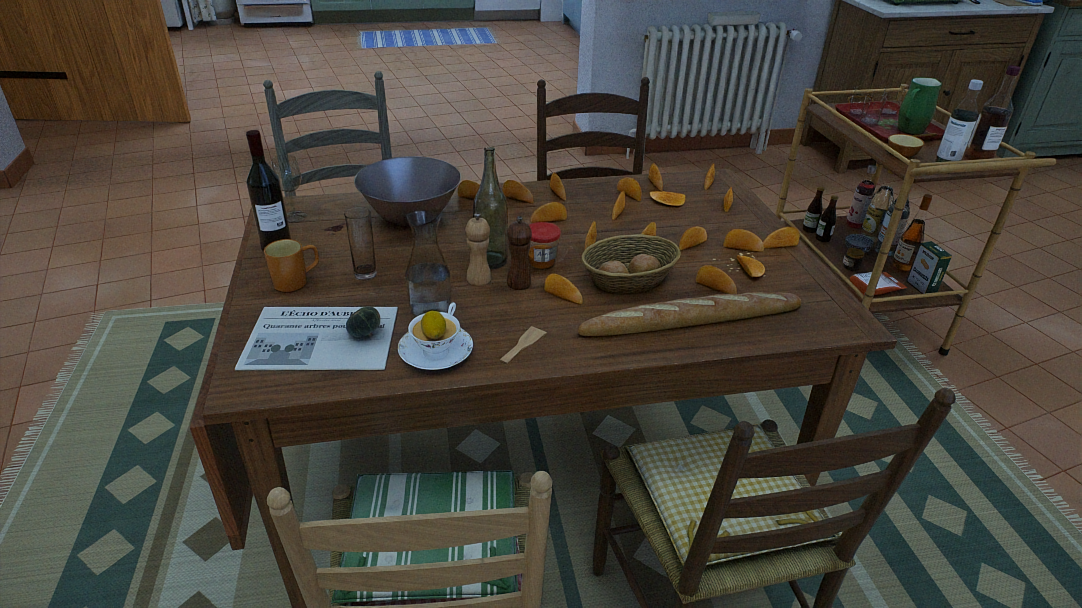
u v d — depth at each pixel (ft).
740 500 3.950
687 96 13.016
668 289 5.541
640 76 13.063
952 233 11.500
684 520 4.849
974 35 12.195
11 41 13.639
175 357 8.571
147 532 6.551
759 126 13.718
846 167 13.219
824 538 4.812
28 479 7.023
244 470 5.233
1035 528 6.801
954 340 9.190
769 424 5.726
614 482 5.590
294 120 14.866
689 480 5.126
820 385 5.526
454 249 5.960
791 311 5.334
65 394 8.011
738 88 13.149
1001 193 12.732
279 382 4.573
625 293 5.463
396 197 6.553
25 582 6.119
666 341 5.005
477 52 19.075
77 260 10.292
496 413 4.930
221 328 5.164
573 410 5.050
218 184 12.370
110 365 8.428
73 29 13.529
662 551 4.777
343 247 5.948
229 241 10.817
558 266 5.778
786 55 13.066
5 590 6.055
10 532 6.523
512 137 14.362
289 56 18.422
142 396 8.010
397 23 21.300
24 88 14.144
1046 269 10.658
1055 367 8.788
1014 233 11.542
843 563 4.746
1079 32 12.425
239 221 11.326
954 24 12.013
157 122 14.595
